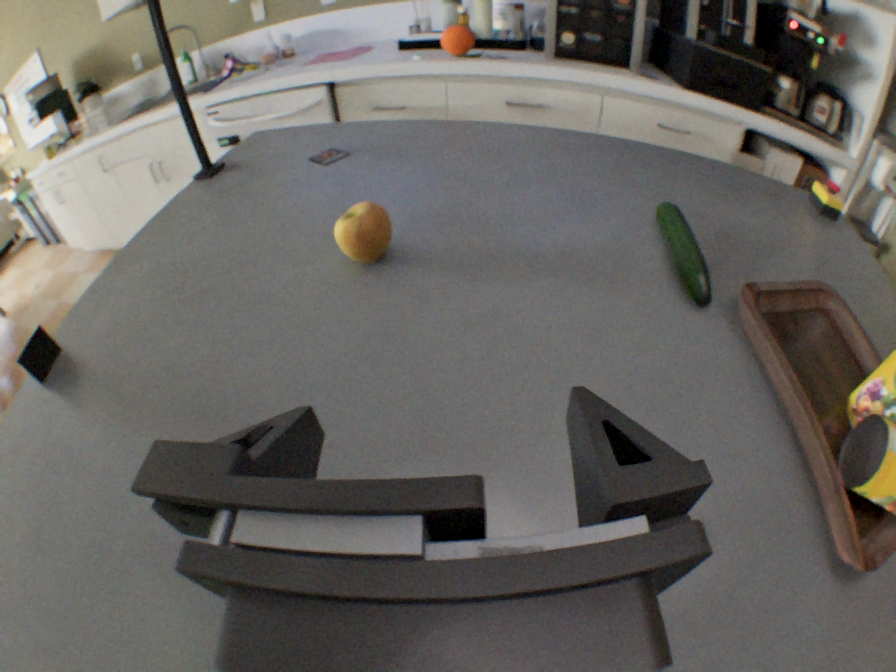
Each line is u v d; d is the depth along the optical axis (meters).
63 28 1.079
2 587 0.158
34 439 0.298
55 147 1.453
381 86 1.040
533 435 0.308
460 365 0.357
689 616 0.197
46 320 1.712
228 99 1.095
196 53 1.424
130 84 1.546
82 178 1.487
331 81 1.025
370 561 0.057
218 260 0.489
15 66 1.169
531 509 0.269
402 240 0.483
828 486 0.209
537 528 0.259
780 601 0.182
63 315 1.720
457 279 0.431
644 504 0.087
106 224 1.788
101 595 0.200
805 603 0.172
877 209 0.821
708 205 0.536
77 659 0.146
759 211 0.535
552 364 0.352
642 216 0.507
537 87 0.957
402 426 0.319
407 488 0.069
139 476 0.071
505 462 0.295
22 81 1.313
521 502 0.273
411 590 0.053
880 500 0.170
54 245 2.457
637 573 0.051
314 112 1.113
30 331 1.660
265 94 1.084
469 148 0.662
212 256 0.497
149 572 0.225
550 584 0.051
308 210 0.551
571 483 0.279
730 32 0.692
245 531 0.064
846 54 0.569
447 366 0.357
